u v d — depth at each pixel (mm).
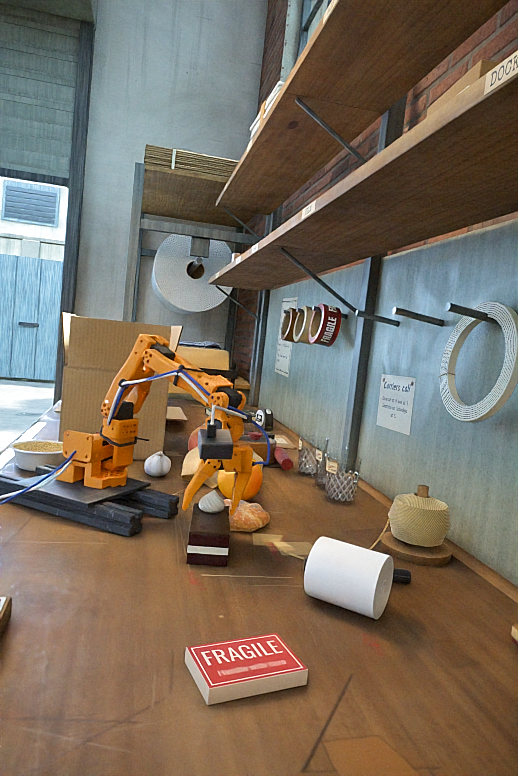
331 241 1094
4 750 362
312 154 1532
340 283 1478
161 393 1188
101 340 1136
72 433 830
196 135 3195
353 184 710
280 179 1799
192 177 2318
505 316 740
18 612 533
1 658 459
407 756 396
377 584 572
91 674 451
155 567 665
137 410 892
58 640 493
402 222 875
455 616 620
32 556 658
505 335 732
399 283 1132
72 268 3051
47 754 363
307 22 2569
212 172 2338
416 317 940
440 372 870
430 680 492
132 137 3122
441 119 501
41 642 488
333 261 1346
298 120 1309
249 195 2042
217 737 395
